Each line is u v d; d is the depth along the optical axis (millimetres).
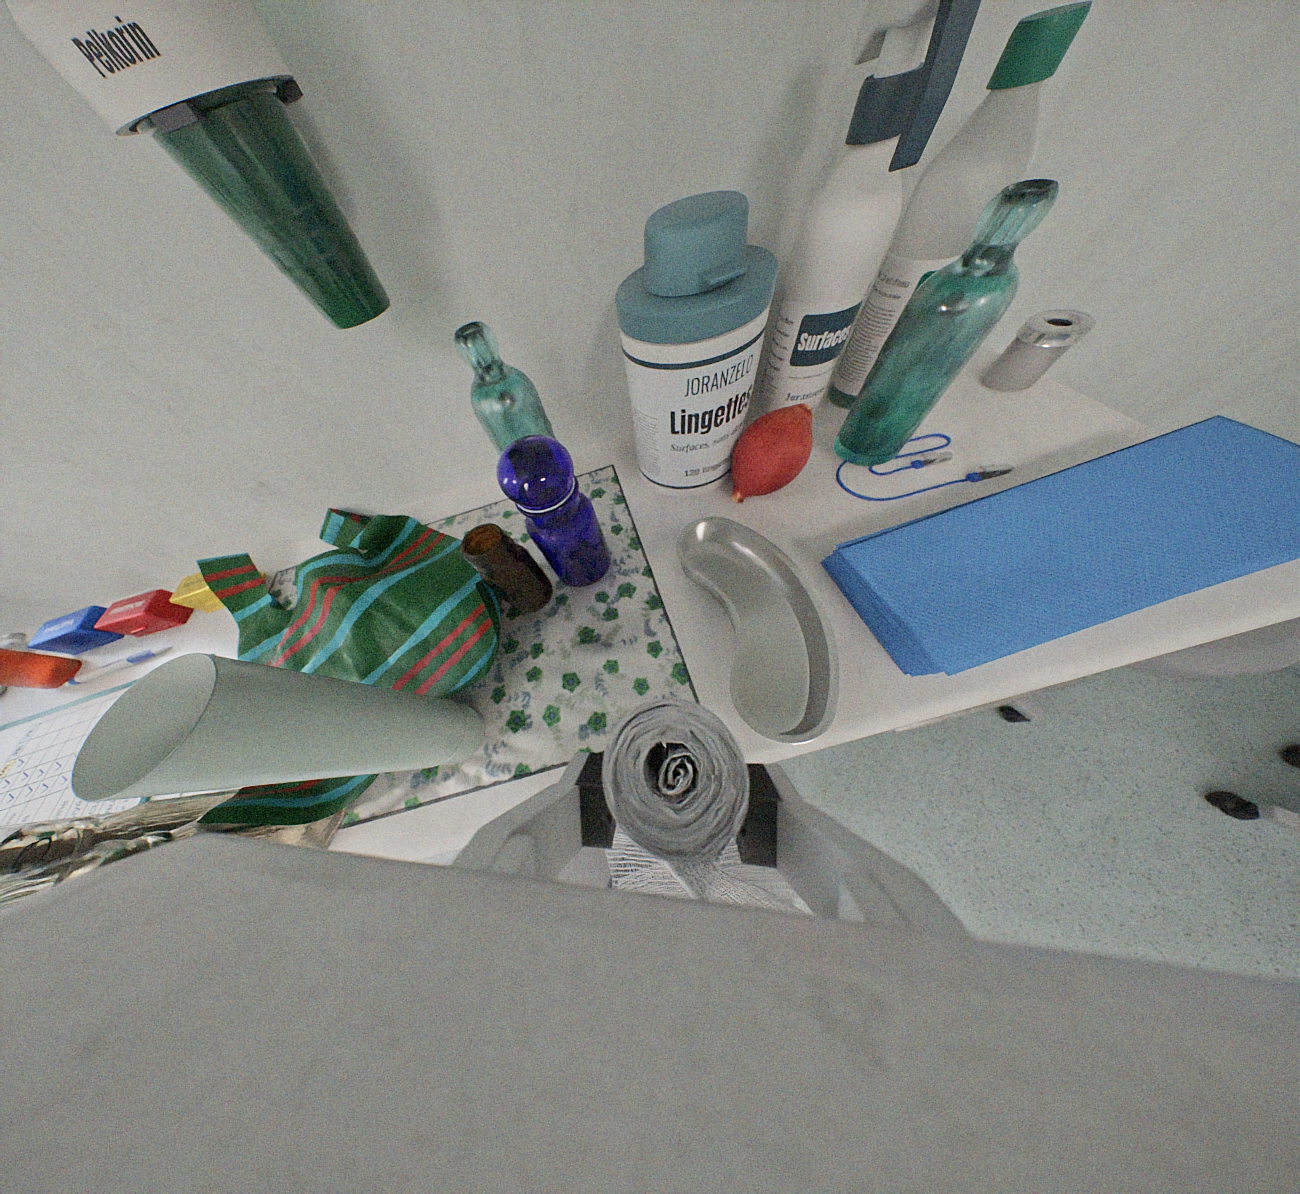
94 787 96
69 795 281
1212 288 421
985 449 288
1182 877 688
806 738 176
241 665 114
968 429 303
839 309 235
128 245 196
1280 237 381
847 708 208
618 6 169
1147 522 199
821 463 316
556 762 224
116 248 196
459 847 216
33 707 351
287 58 161
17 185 172
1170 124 266
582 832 75
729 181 233
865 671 217
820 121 220
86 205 181
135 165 175
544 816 65
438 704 204
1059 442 277
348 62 165
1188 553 187
